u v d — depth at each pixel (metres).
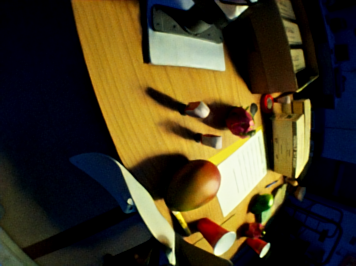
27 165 0.751
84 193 0.966
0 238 0.589
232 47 0.403
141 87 0.299
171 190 0.289
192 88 0.356
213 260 0.061
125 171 0.128
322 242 2.095
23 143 0.727
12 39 0.578
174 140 0.352
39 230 0.801
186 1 0.299
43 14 0.642
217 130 0.411
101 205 1.036
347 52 1.016
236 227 0.546
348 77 1.207
